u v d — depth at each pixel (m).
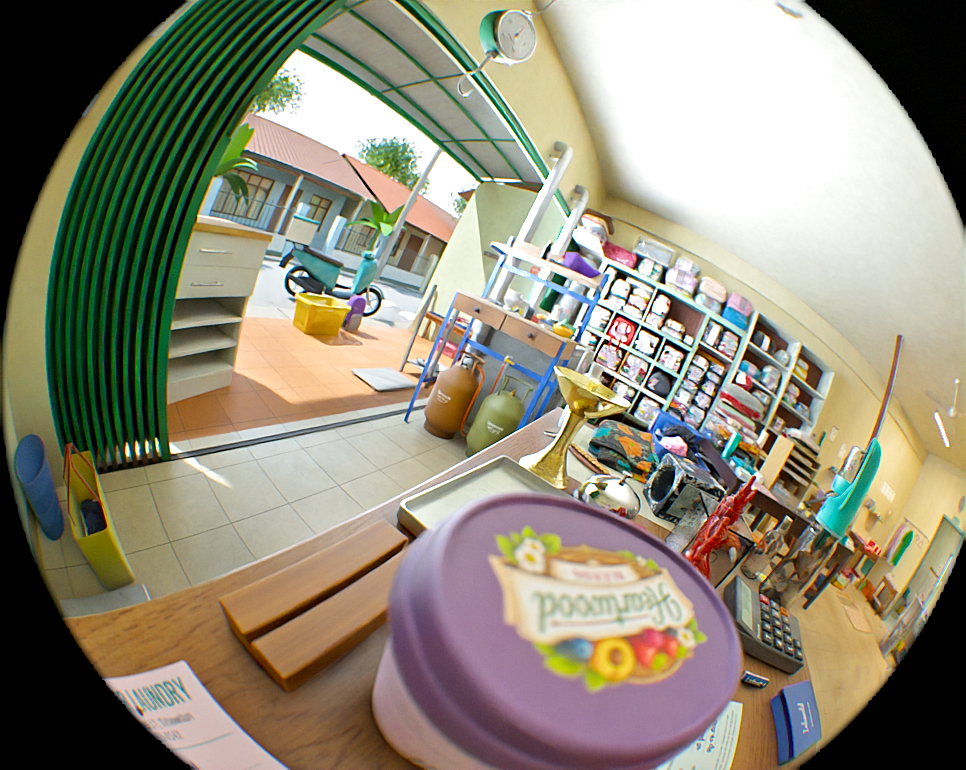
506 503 0.104
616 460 0.518
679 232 3.531
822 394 2.672
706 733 0.069
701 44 0.673
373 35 1.313
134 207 0.369
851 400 2.558
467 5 0.690
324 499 1.246
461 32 0.834
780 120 0.841
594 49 1.208
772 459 2.066
